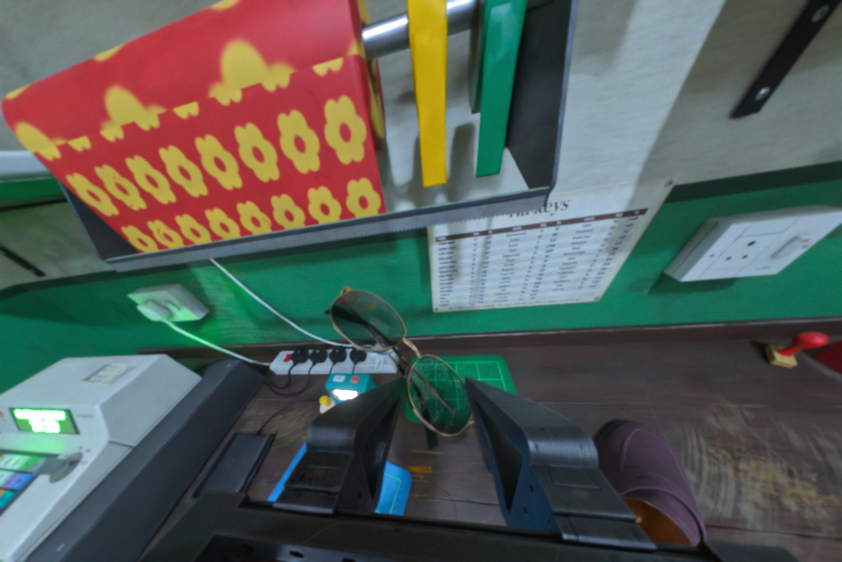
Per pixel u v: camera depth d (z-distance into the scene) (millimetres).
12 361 508
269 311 504
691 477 281
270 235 202
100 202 222
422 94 149
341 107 154
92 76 161
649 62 200
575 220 299
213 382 437
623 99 218
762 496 258
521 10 122
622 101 219
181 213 222
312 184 192
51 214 372
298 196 200
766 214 266
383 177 287
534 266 354
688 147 239
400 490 321
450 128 246
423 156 174
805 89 203
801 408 318
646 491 218
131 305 535
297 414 456
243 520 54
